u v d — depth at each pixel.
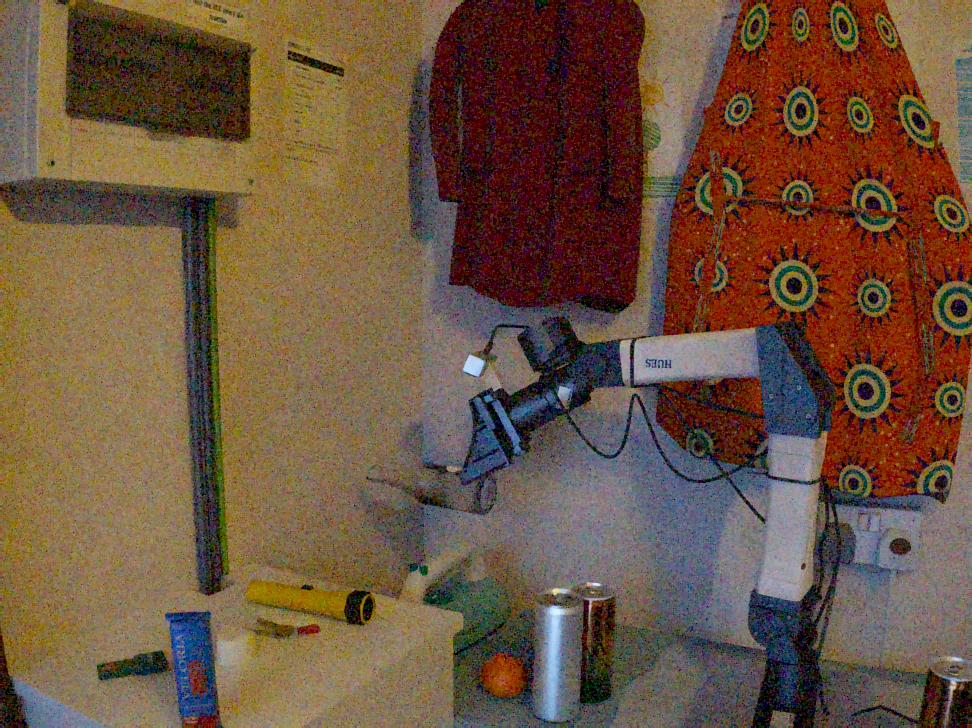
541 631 0.948
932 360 1.008
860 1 0.981
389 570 1.414
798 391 0.879
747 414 1.008
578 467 1.346
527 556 1.409
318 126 1.178
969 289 0.984
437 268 1.435
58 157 0.722
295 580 1.056
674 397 1.198
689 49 1.184
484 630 1.225
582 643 0.988
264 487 1.128
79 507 0.863
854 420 1.066
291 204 1.142
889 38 0.980
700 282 1.144
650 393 1.274
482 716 0.977
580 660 0.959
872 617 1.138
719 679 1.029
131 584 0.930
